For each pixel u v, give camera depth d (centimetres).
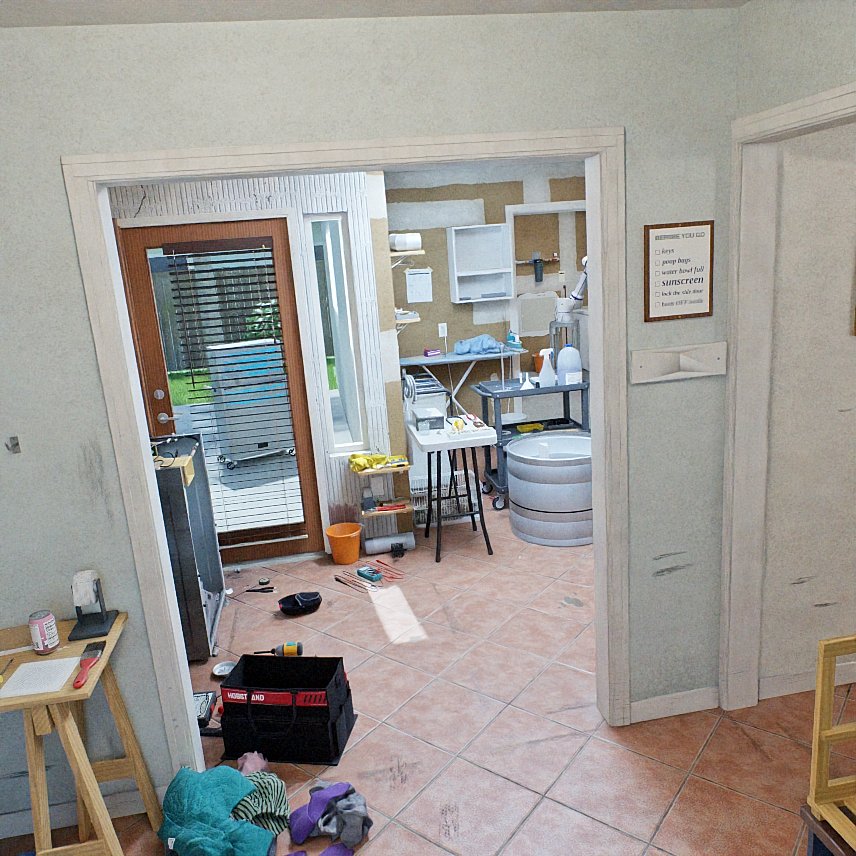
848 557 272.5
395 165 213.7
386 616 364.9
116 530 223.3
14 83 192.4
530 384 485.6
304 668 281.7
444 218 611.6
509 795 240.1
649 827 222.9
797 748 251.6
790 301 245.1
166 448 377.2
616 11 214.6
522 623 348.2
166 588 230.7
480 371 646.7
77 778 191.6
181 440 377.6
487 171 609.1
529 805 235.2
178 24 195.9
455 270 598.0
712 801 231.1
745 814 225.0
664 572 260.2
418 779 250.6
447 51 209.1
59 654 204.4
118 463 217.2
